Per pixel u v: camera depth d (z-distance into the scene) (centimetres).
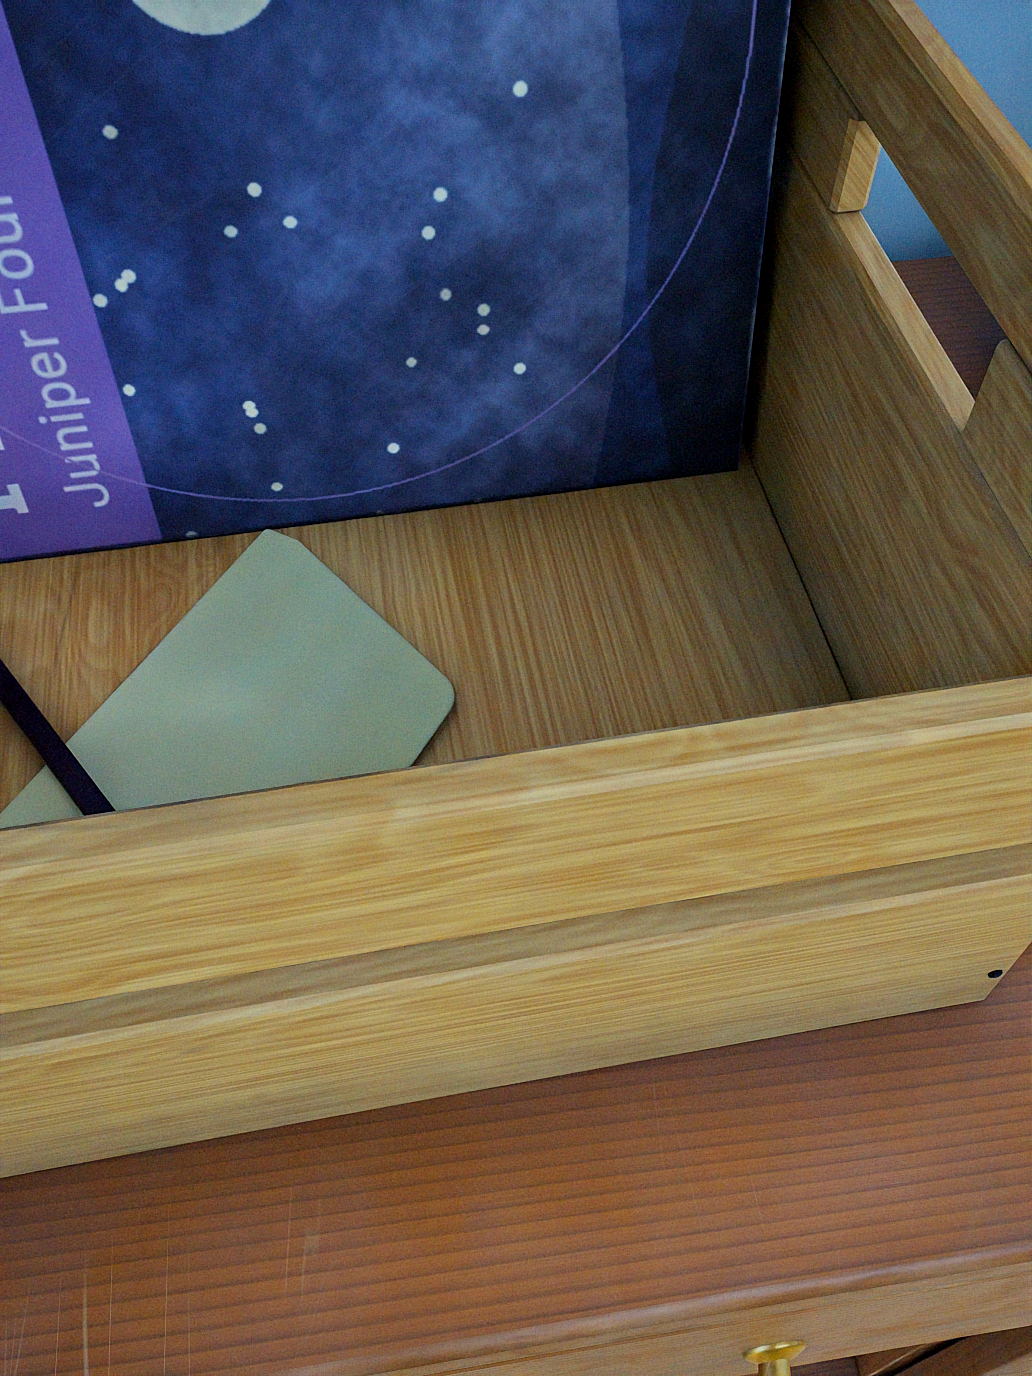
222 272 38.0
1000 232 27.5
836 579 40.3
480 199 37.8
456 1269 31.9
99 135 34.7
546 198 38.2
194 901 22.8
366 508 44.9
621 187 38.4
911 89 30.7
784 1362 38.8
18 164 34.8
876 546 36.7
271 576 43.3
